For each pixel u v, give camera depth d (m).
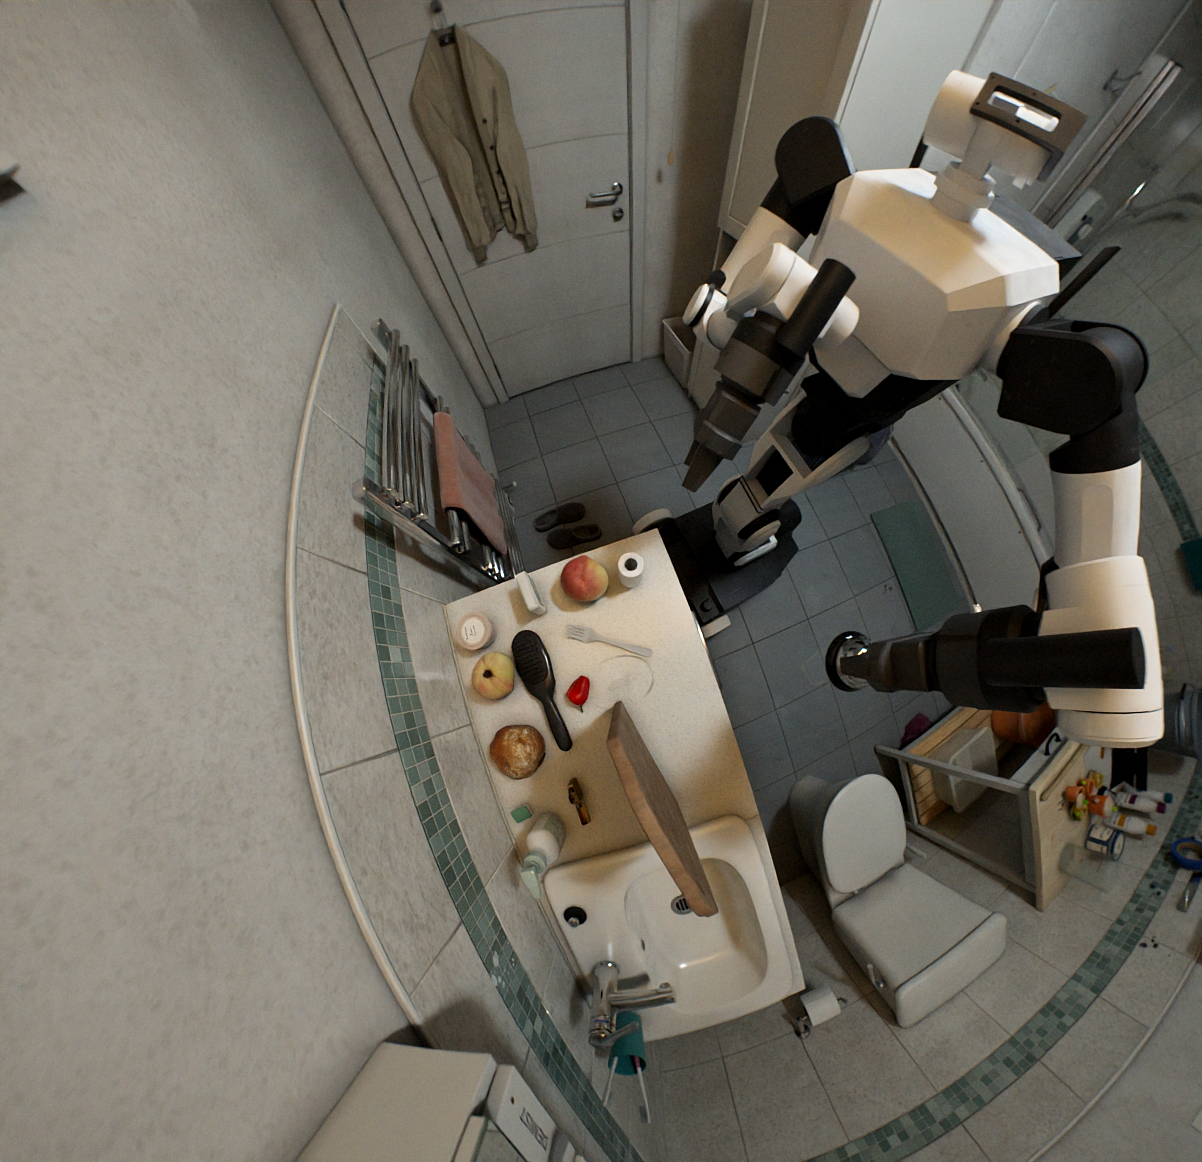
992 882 0.511
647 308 1.420
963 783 0.912
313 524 0.308
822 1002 0.461
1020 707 0.128
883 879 0.728
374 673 0.353
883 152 0.285
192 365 0.149
